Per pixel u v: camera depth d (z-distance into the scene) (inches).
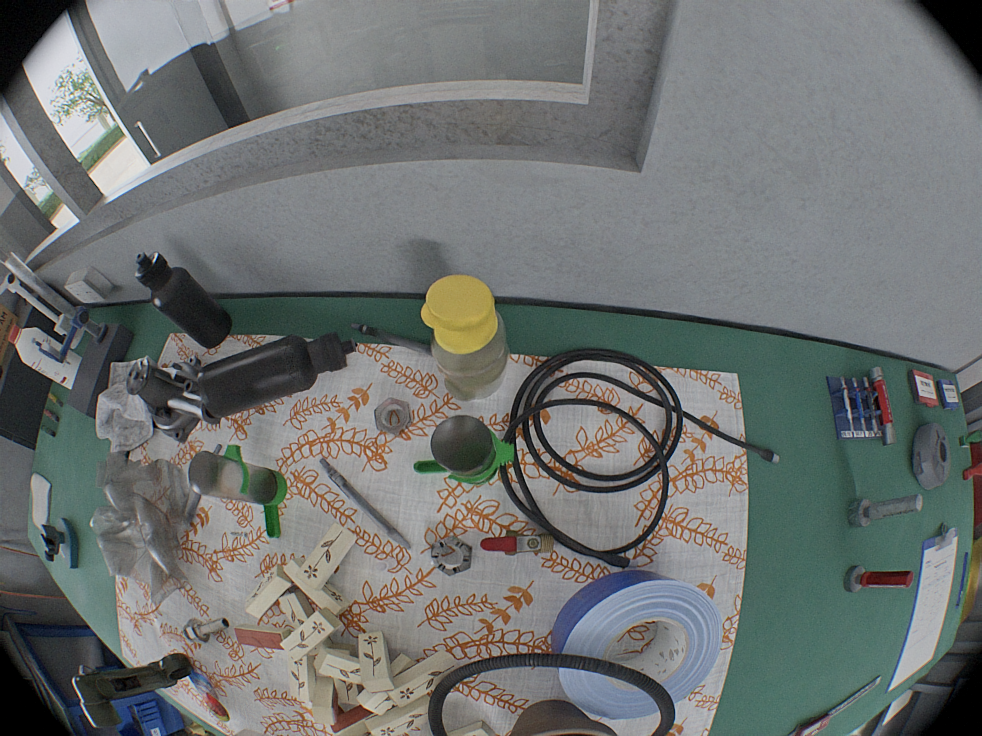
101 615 8.67
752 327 17.26
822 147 6.49
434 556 12.03
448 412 14.96
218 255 15.60
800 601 9.98
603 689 7.68
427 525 12.98
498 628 11.07
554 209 12.26
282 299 18.17
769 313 15.70
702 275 14.24
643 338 16.19
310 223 13.63
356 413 15.03
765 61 4.81
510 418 14.51
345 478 13.81
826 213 8.84
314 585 10.32
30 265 14.19
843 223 8.85
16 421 11.57
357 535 12.79
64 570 9.31
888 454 12.32
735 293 14.88
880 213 7.44
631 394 14.98
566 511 13.02
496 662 8.54
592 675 7.98
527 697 9.58
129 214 12.49
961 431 11.46
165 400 13.40
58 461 13.47
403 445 14.40
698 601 8.79
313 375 14.45
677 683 7.43
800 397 14.44
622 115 8.98
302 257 15.96
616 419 14.54
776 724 6.58
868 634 7.64
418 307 17.36
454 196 12.12
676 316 17.66
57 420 14.87
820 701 6.41
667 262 13.95
